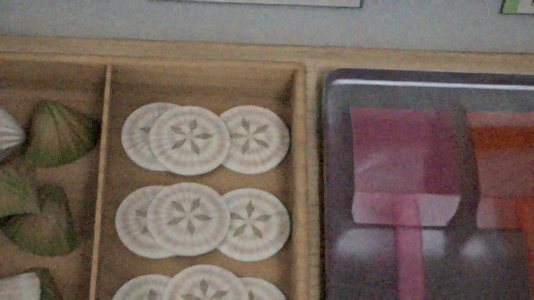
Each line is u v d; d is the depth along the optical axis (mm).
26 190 870
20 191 867
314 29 980
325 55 993
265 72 939
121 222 904
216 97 960
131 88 954
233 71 938
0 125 905
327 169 942
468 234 924
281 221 911
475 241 922
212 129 938
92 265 856
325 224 912
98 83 949
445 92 981
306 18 970
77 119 927
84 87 953
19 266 887
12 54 929
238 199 917
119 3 957
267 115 952
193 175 928
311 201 931
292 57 990
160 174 927
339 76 978
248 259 897
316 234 919
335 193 934
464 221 929
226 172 931
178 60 934
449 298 899
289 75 942
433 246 918
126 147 934
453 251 917
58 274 886
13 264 888
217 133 937
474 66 995
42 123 919
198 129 936
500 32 982
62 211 891
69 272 887
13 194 867
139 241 898
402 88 980
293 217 906
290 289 889
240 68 936
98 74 941
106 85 923
